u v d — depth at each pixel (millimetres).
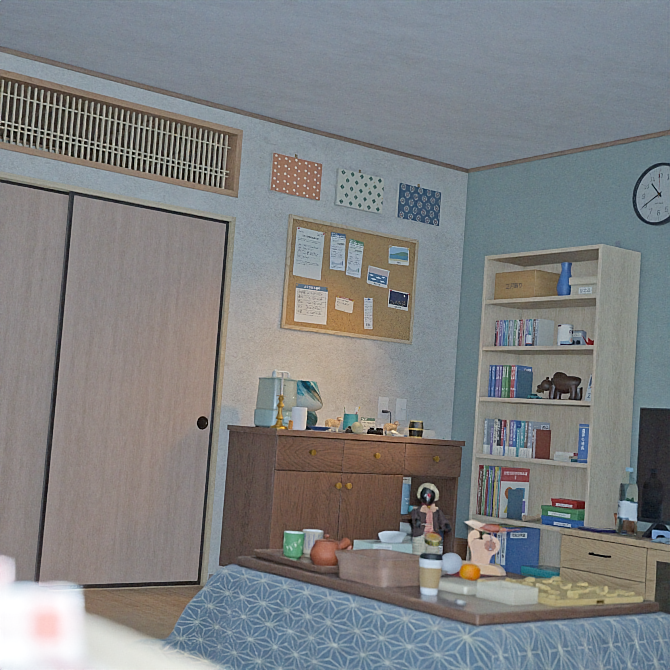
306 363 6073
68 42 4969
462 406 6637
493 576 3572
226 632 3438
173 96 5608
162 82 5464
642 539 5014
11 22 4765
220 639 3471
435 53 4756
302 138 6080
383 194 6409
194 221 5697
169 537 5586
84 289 5339
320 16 4420
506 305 6152
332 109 5715
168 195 5592
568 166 6173
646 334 5651
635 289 5682
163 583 5562
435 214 6609
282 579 3399
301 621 3212
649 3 4065
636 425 5643
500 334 6132
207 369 5728
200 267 5713
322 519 5565
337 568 3388
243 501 5590
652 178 5691
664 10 4121
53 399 5238
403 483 6092
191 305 5679
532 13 4234
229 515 5677
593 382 5497
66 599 512
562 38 4475
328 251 6157
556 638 2905
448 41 4599
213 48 4900
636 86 5011
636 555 4973
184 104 5654
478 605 2968
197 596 3598
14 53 5129
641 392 5639
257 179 5905
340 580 3247
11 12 4643
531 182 6379
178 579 5613
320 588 3266
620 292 5614
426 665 2797
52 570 5225
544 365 6139
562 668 2865
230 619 3438
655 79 4898
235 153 5829
